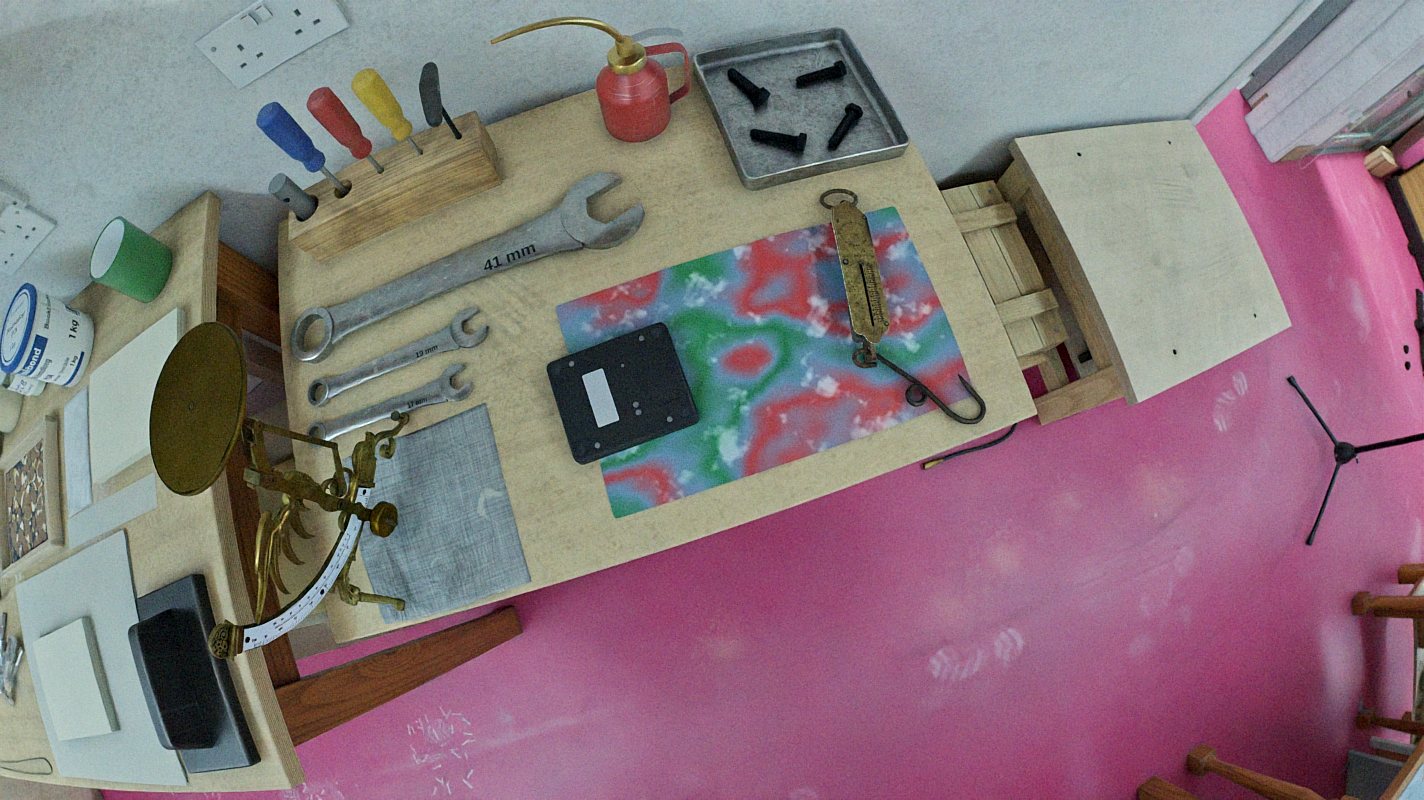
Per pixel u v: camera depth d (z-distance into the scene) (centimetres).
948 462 136.8
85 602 40.5
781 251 59.1
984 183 118.3
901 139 60.9
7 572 38.0
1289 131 143.5
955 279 59.5
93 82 26.9
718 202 60.5
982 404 56.6
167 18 27.9
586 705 125.6
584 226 58.5
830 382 57.0
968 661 128.5
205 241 49.3
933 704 126.7
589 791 121.7
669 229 59.8
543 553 53.9
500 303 58.2
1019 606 130.9
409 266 58.9
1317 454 139.2
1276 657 127.1
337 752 120.3
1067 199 103.1
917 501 135.1
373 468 50.7
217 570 42.8
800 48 64.2
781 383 57.0
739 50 62.3
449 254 59.1
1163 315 99.3
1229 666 127.2
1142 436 138.9
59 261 41.2
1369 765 105.0
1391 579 130.8
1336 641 127.3
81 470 43.6
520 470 55.3
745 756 124.1
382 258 59.0
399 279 57.3
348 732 121.6
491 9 48.7
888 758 124.2
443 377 56.1
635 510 54.7
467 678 125.8
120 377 44.5
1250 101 165.1
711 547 132.6
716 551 132.5
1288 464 138.3
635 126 58.5
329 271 58.8
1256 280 102.1
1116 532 134.2
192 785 38.2
